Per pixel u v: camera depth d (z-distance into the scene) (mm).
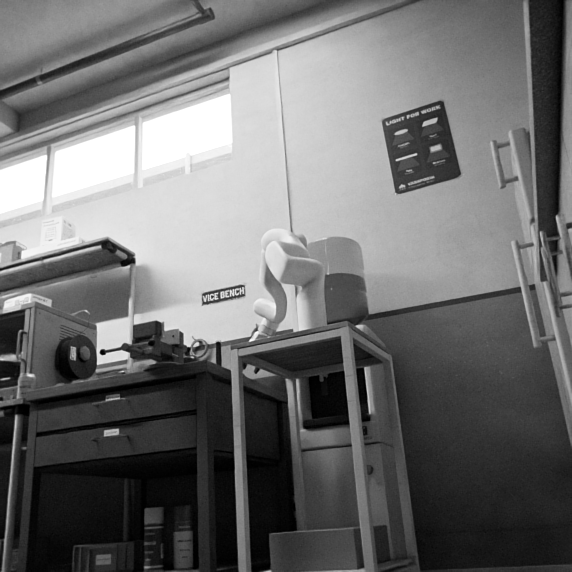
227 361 2875
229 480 2690
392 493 2164
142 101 3655
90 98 3810
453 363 2477
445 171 2747
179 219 3246
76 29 3389
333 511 2131
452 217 2669
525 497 2234
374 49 3101
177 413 2047
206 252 3113
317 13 3317
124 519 2745
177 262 3164
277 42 3323
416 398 2491
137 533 2676
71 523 2929
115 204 3455
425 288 2618
